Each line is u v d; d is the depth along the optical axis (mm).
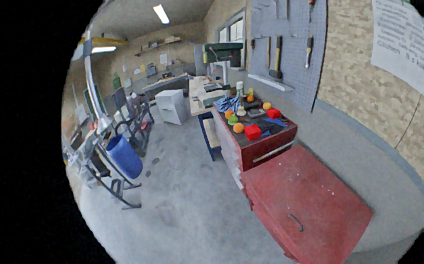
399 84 183
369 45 242
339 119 519
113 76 1707
